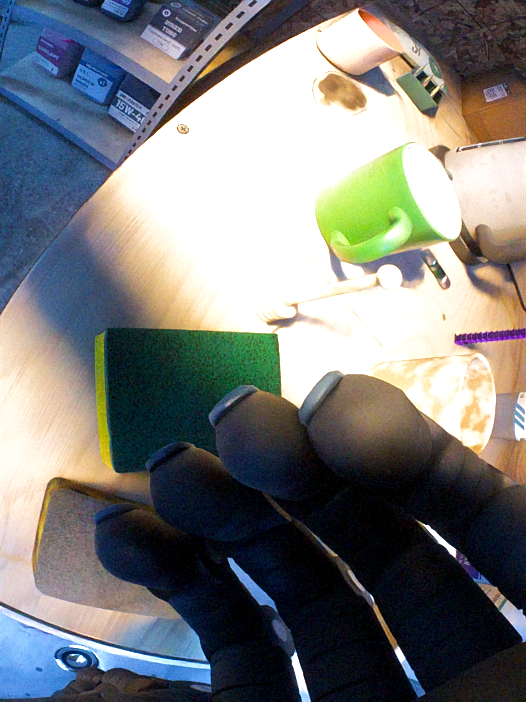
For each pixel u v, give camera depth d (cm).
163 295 22.2
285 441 6.7
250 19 44.4
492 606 5.3
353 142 33.6
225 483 8.0
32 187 92.5
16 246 90.7
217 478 7.9
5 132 84.6
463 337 39.8
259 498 9.3
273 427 6.8
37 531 16.1
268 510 9.2
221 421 7.4
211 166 24.4
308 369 27.9
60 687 38.3
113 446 16.8
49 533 14.6
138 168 21.4
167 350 18.8
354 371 30.6
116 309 20.5
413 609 6.3
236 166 25.5
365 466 5.3
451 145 49.8
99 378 18.4
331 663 6.5
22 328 17.5
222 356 20.5
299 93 30.1
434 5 50.8
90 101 92.2
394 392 5.6
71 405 18.8
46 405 18.0
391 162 22.2
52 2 44.6
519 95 44.6
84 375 19.3
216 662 8.0
